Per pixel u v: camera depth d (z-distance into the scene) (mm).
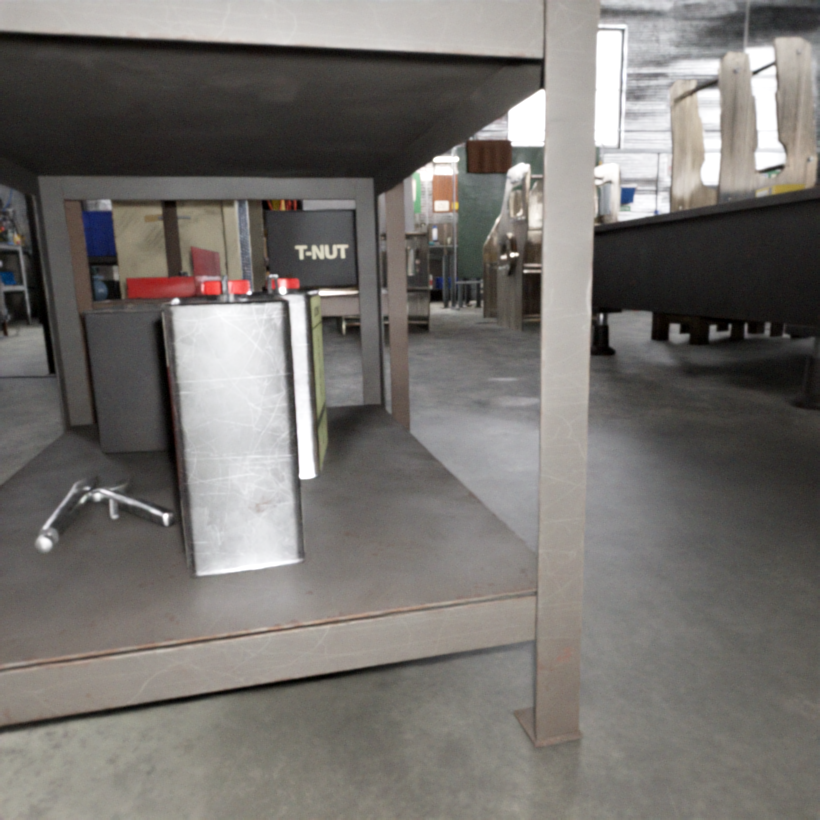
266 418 583
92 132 842
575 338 510
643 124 10183
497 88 639
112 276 9070
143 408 1021
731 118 2647
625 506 1148
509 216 4743
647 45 9959
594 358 3086
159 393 1020
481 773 544
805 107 2683
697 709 616
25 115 749
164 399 1023
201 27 415
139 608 542
